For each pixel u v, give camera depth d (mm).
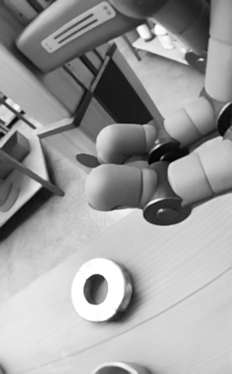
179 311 153
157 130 71
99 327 182
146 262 190
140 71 2097
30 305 240
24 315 238
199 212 184
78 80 374
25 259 1713
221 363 116
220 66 50
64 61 278
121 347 162
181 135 65
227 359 116
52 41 245
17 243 1881
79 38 235
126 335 165
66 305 213
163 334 150
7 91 342
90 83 402
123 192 60
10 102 3298
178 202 59
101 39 232
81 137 397
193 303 151
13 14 261
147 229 205
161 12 51
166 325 153
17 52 276
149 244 197
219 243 162
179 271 169
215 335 130
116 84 460
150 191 60
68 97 358
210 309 141
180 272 169
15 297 262
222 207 174
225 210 171
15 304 255
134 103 518
